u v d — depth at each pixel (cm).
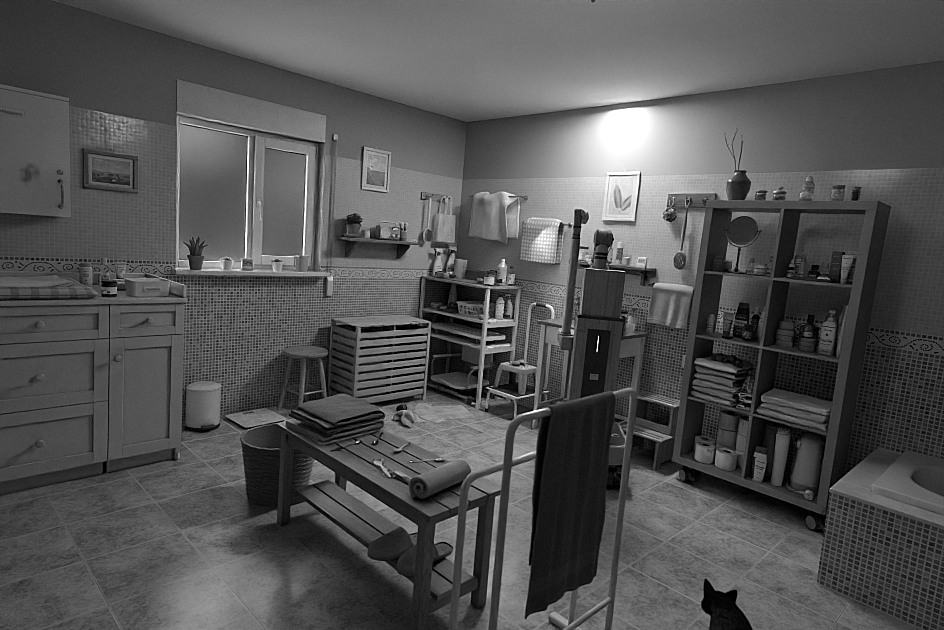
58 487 281.2
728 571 253.9
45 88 307.5
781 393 320.6
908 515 228.6
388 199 466.8
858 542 240.7
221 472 308.8
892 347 302.1
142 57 335.1
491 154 495.4
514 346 479.1
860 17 243.0
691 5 240.7
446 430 401.3
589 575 175.4
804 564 266.3
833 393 320.9
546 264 456.2
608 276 314.9
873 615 233.5
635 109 399.3
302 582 220.6
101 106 324.9
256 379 410.2
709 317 342.0
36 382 269.9
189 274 358.8
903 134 297.4
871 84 306.1
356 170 442.1
